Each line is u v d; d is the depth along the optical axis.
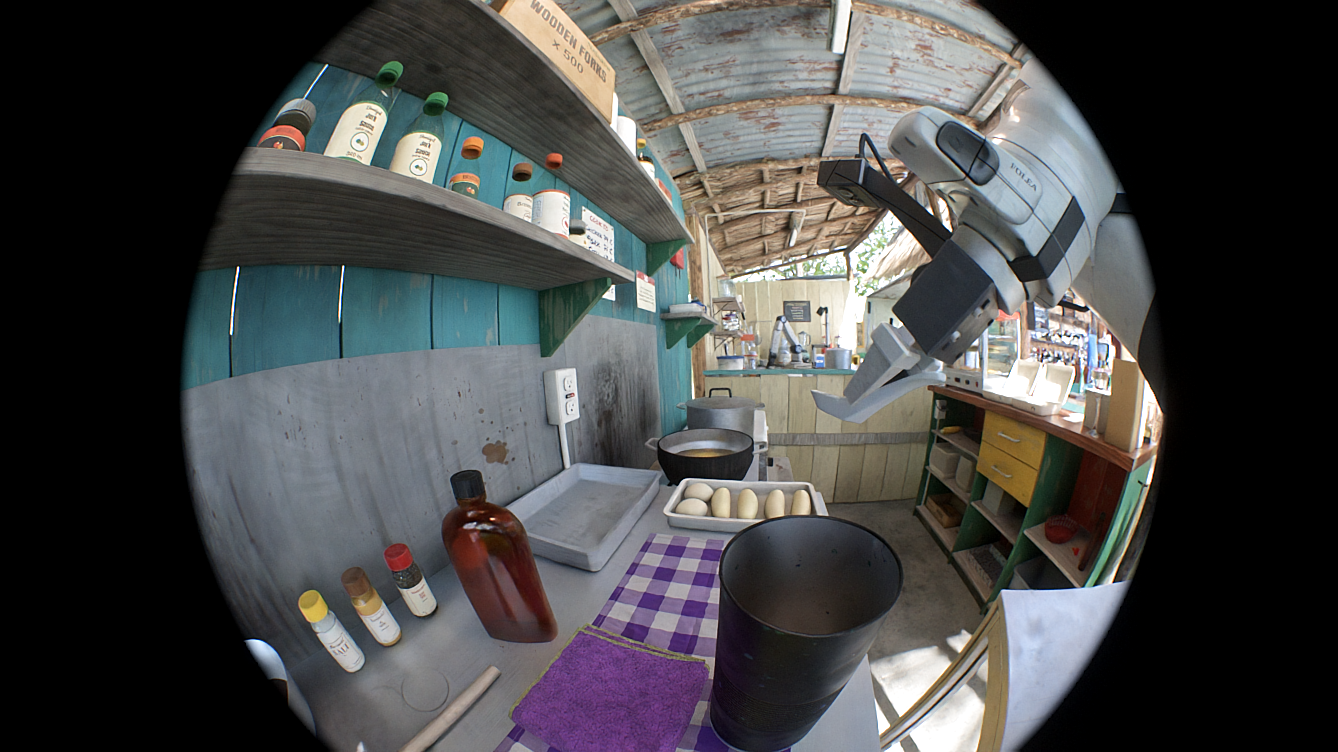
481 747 0.090
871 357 0.140
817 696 0.092
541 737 0.120
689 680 0.196
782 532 0.181
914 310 0.116
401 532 0.280
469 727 0.107
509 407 0.530
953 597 0.812
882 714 0.435
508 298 0.517
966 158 0.054
